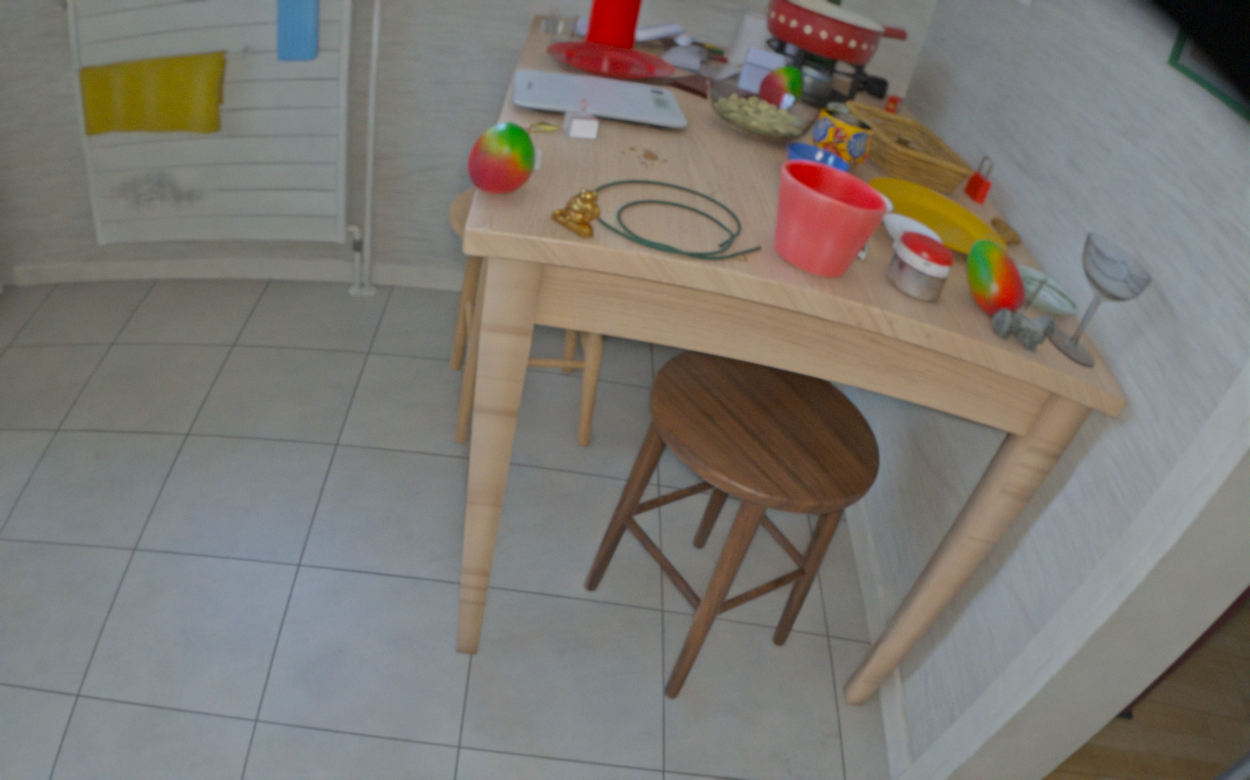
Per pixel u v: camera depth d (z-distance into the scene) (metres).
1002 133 0.962
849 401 1.120
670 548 1.531
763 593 1.250
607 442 1.659
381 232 1.771
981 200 0.982
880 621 1.441
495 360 0.875
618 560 1.503
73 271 1.820
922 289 0.744
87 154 1.464
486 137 0.689
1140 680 0.894
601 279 0.790
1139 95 0.606
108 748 1.222
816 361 0.842
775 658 1.431
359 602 1.402
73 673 1.280
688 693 1.377
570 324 0.843
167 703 1.272
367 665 1.343
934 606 1.150
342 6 1.202
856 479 1.031
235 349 1.720
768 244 0.767
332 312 1.813
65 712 1.244
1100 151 0.726
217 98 1.338
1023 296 0.737
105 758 1.214
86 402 1.606
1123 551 0.777
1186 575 0.721
